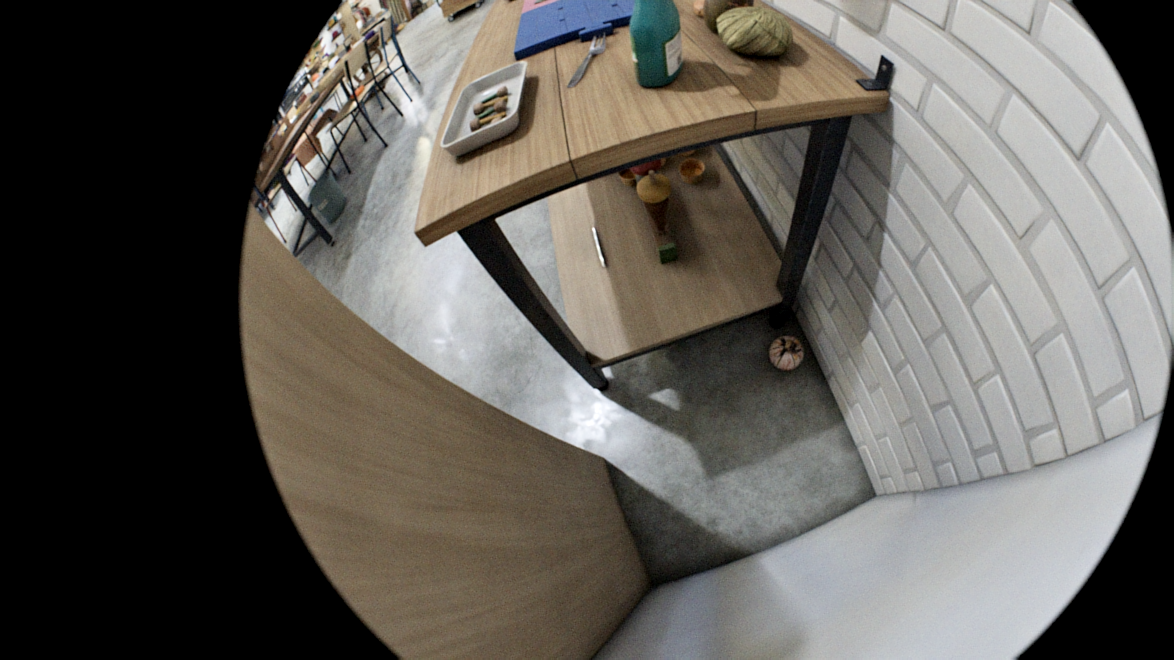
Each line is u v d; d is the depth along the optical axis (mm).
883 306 639
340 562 80
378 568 113
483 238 423
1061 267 250
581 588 406
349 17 3102
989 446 414
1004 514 266
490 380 1010
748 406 978
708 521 843
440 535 205
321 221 1453
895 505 635
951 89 315
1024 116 232
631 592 587
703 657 269
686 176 1049
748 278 938
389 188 1469
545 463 524
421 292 1155
